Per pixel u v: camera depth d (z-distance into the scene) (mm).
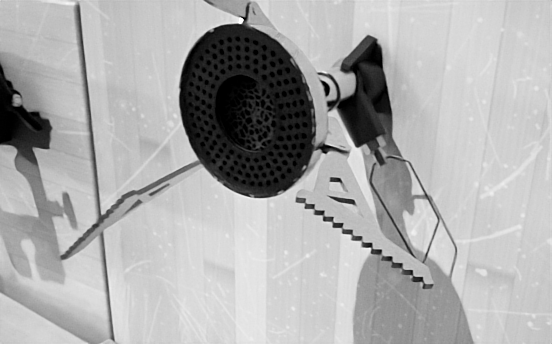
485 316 300
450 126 277
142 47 344
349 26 284
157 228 386
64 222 427
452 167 283
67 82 380
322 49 294
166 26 332
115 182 390
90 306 444
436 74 272
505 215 279
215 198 356
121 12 343
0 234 467
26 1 374
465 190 284
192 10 321
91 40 360
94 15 353
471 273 296
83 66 371
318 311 348
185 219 372
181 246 381
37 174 423
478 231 287
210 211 361
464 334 309
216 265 373
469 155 277
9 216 454
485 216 283
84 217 415
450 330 312
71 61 373
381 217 309
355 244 321
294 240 339
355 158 305
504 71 259
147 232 391
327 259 333
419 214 299
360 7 278
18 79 400
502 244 284
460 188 285
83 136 390
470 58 263
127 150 376
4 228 462
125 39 348
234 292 373
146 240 394
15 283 479
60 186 416
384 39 278
